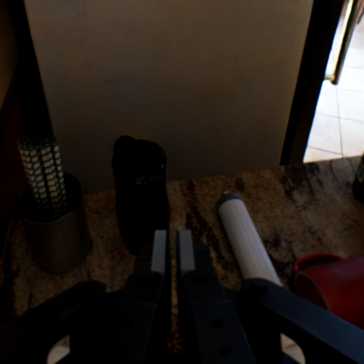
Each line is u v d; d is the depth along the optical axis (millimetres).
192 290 113
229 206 539
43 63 670
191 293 112
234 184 622
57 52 664
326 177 631
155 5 649
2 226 549
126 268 503
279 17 703
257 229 550
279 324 100
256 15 693
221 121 815
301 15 709
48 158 443
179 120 793
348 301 393
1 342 93
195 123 805
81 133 767
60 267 488
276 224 557
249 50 730
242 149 871
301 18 712
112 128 774
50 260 478
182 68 726
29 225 448
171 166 861
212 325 90
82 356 107
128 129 782
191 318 95
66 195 481
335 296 396
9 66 672
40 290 481
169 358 88
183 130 810
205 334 87
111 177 847
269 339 106
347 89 2351
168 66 718
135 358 80
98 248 529
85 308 107
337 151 1892
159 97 753
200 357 80
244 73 757
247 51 731
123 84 722
